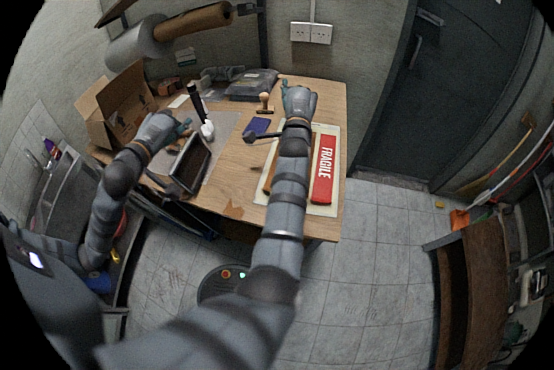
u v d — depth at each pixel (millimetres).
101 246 163
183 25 402
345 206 1192
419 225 1068
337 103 606
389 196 1229
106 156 470
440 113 742
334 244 1037
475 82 478
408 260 924
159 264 888
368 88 712
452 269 690
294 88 384
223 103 610
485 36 250
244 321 81
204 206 371
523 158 459
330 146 470
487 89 452
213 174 423
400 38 463
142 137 247
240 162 445
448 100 654
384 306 759
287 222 223
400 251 971
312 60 675
